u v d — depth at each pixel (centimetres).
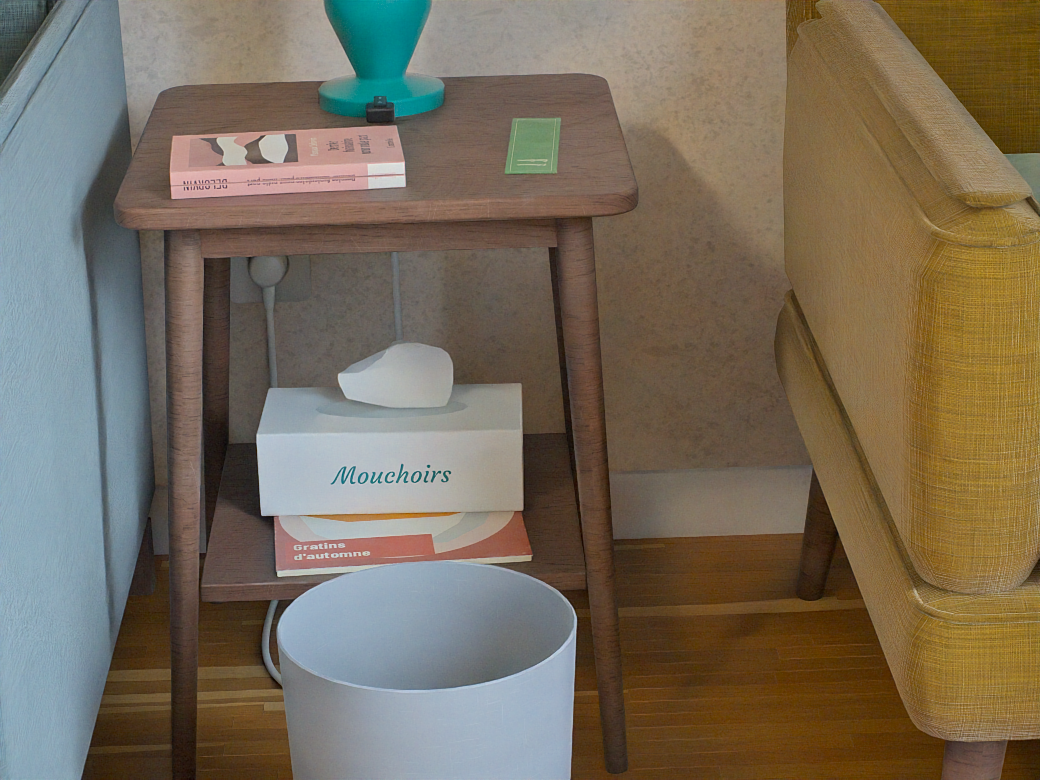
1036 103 219.0
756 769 209.5
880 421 175.3
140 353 237.3
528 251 244.2
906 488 167.3
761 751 212.4
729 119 240.3
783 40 237.8
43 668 176.6
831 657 228.5
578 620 236.8
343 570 206.9
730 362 248.9
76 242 199.0
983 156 168.5
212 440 234.6
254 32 235.8
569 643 173.9
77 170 201.2
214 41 236.0
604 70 238.2
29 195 178.0
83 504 197.9
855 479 191.5
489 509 216.6
